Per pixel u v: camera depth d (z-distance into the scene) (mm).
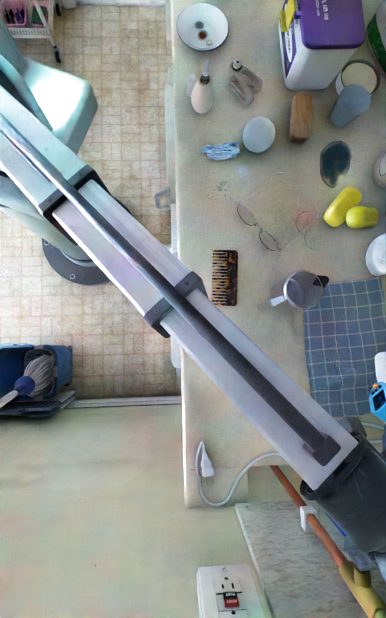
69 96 731
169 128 965
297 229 673
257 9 719
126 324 1547
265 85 702
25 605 410
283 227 672
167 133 973
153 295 351
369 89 683
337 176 688
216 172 677
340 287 663
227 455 622
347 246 674
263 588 416
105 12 1702
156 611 395
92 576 454
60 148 444
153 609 398
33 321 1529
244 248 664
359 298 663
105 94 1657
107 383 1517
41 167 400
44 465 825
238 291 654
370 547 265
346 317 658
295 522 539
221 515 588
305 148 691
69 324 1536
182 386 633
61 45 1673
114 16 1702
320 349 649
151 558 485
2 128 440
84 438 1015
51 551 507
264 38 713
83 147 1624
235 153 661
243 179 678
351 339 653
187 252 658
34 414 1197
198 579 406
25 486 718
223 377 316
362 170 692
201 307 344
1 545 524
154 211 1608
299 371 644
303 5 583
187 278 348
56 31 1679
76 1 1701
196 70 698
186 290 343
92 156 1622
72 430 1097
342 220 652
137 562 478
